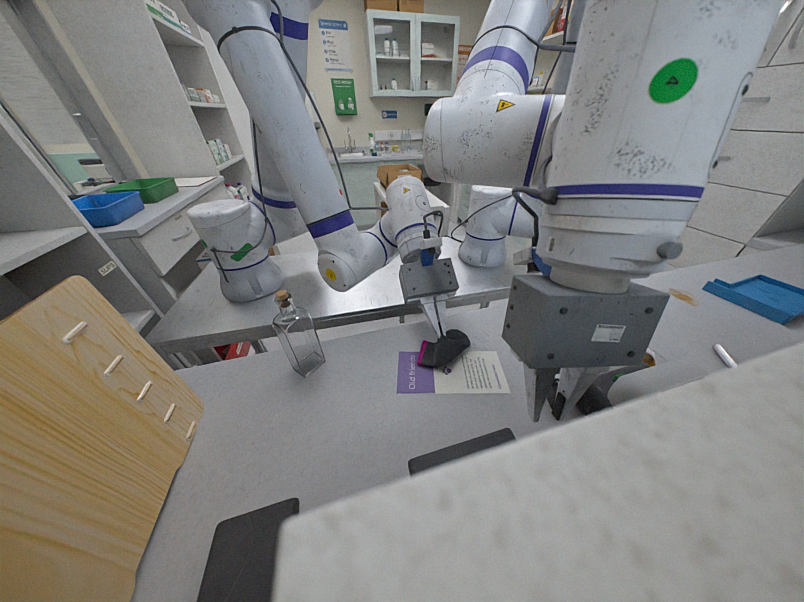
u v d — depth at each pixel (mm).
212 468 359
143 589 268
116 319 304
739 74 136
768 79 902
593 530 54
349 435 394
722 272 780
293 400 443
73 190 1008
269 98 410
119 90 1177
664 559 50
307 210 487
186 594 265
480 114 282
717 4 126
